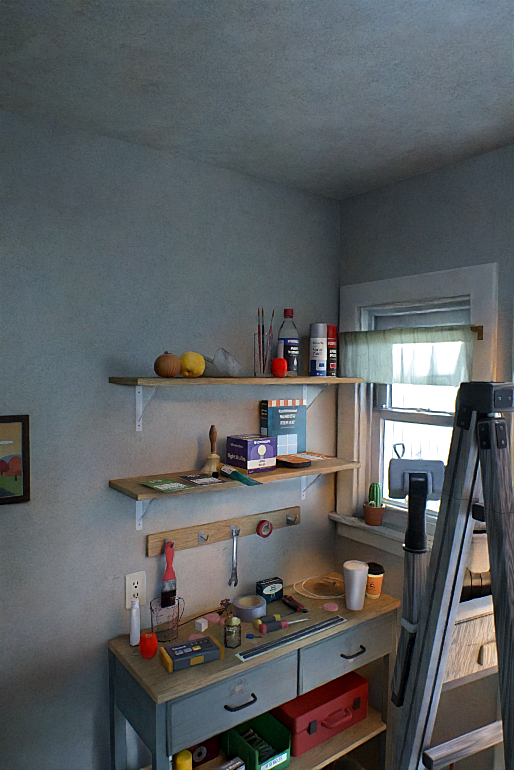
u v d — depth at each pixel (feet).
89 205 5.098
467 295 5.677
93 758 5.318
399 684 3.508
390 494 3.595
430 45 3.612
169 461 5.734
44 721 5.007
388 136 5.106
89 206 5.098
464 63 3.819
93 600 5.272
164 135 5.147
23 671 4.878
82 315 5.103
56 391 4.983
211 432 5.775
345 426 7.049
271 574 6.658
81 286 5.086
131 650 5.113
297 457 6.264
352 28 3.448
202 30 3.490
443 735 5.918
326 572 7.248
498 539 2.812
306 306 6.837
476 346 5.510
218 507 6.139
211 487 5.222
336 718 6.120
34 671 4.939
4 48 3.672
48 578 4.996
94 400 5.208
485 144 5.226
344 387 7.051
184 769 4.889
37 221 4.814
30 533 4.883
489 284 5.366
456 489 3.063
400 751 3.501
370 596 6.363
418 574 3.426
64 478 5.058
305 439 6.671
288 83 4.163
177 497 5.809
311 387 6.943
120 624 5.455
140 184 5.405
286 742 5.676
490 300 5.360
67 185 4.962
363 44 3.624
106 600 5.355
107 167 5.188
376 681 6.728
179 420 5.789
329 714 6.034
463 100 4.365
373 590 6.336
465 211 5.636
